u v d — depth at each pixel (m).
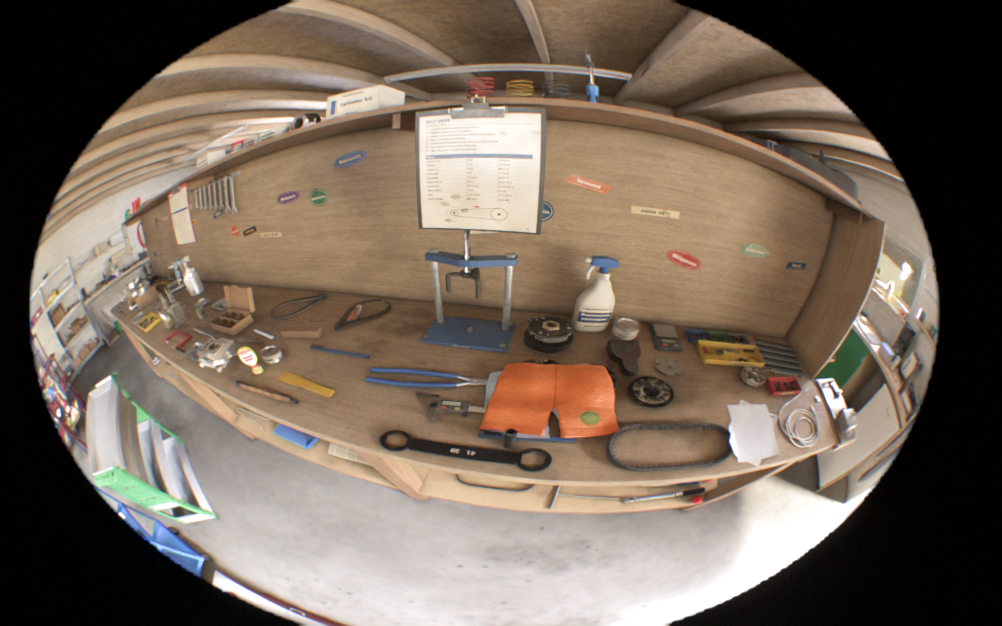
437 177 0.524
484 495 0.918
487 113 0.410
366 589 0.434
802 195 0.450
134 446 0.415
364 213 0.840
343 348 0.777
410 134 0.647
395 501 1.020
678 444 0.475
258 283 1.152
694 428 0.504
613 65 1.009
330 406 0.586
